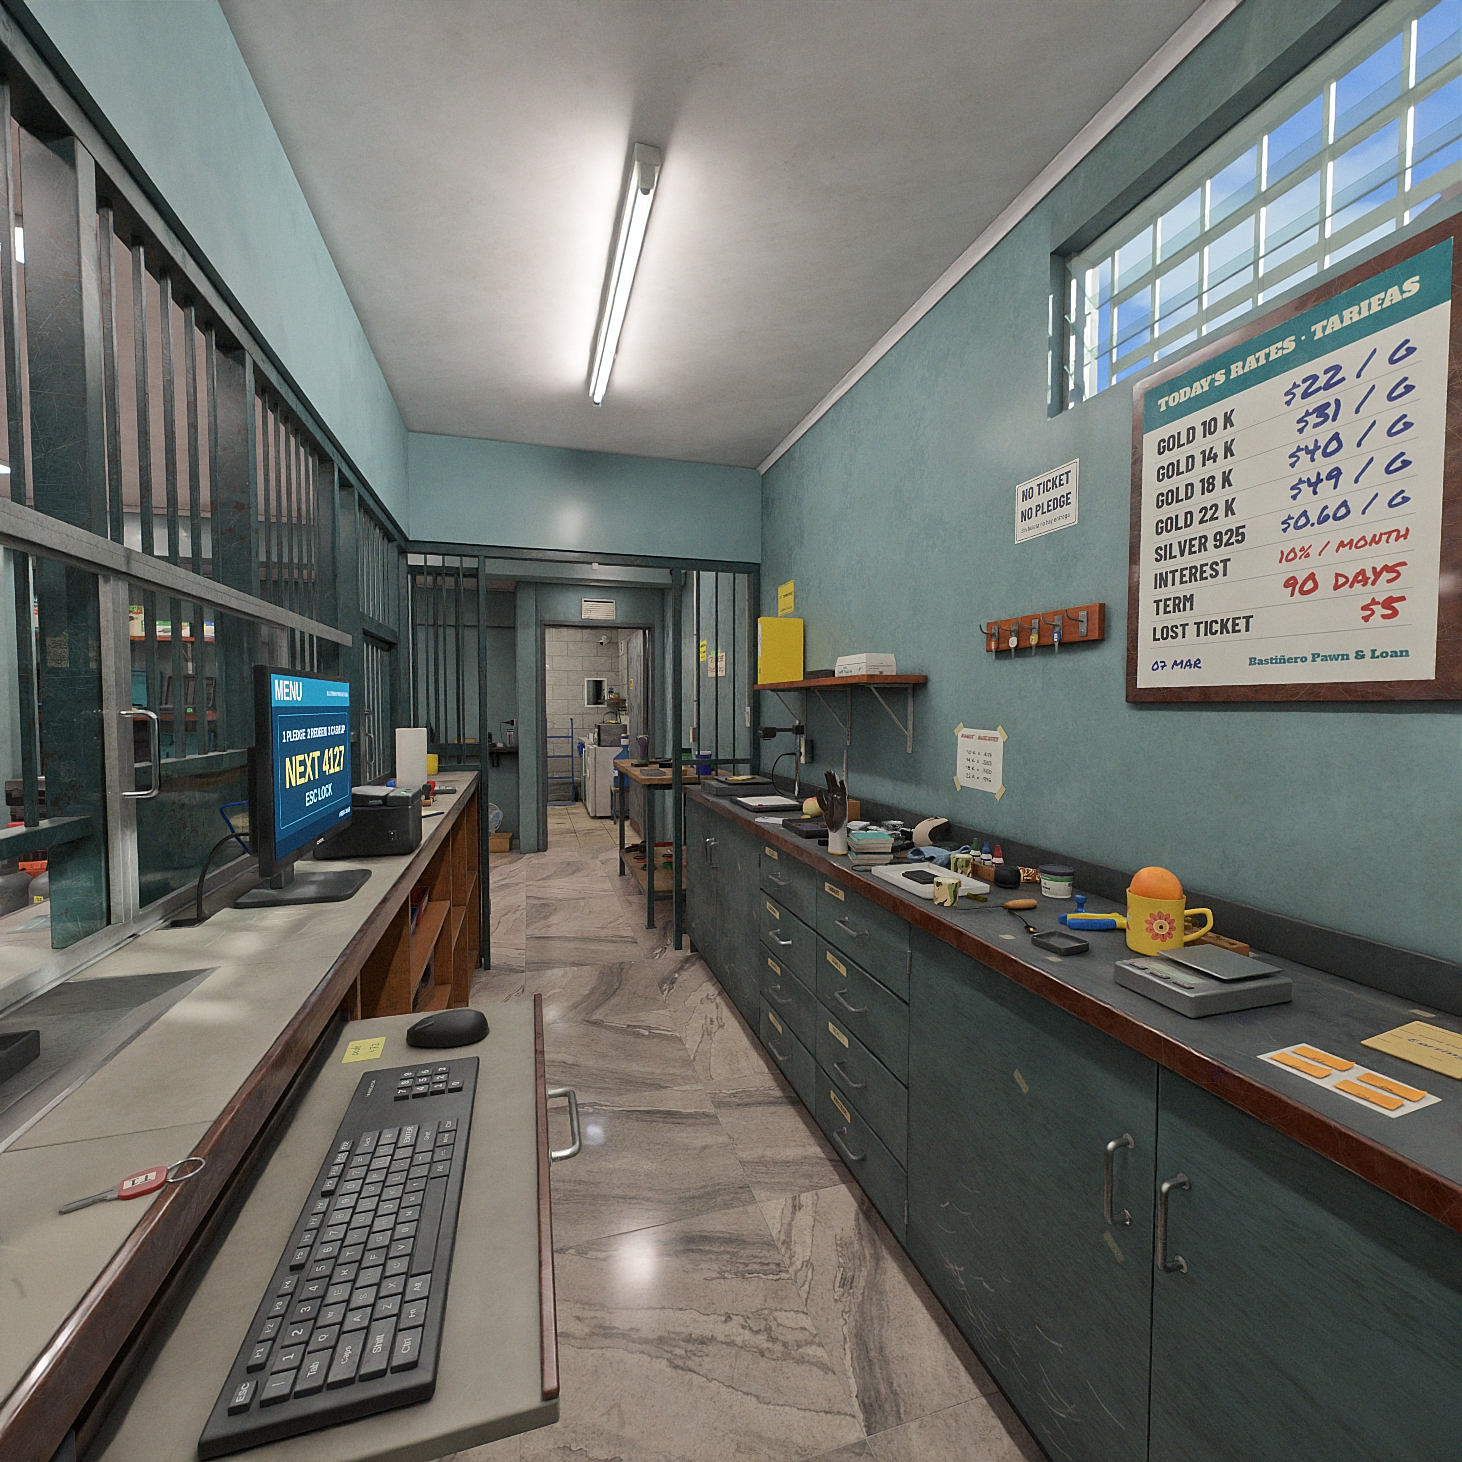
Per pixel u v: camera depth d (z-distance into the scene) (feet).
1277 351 3.710
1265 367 3.771
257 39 4.249
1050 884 4.873
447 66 4.428
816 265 6.427
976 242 6.068
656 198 5.579
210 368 4.226
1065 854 5.249
